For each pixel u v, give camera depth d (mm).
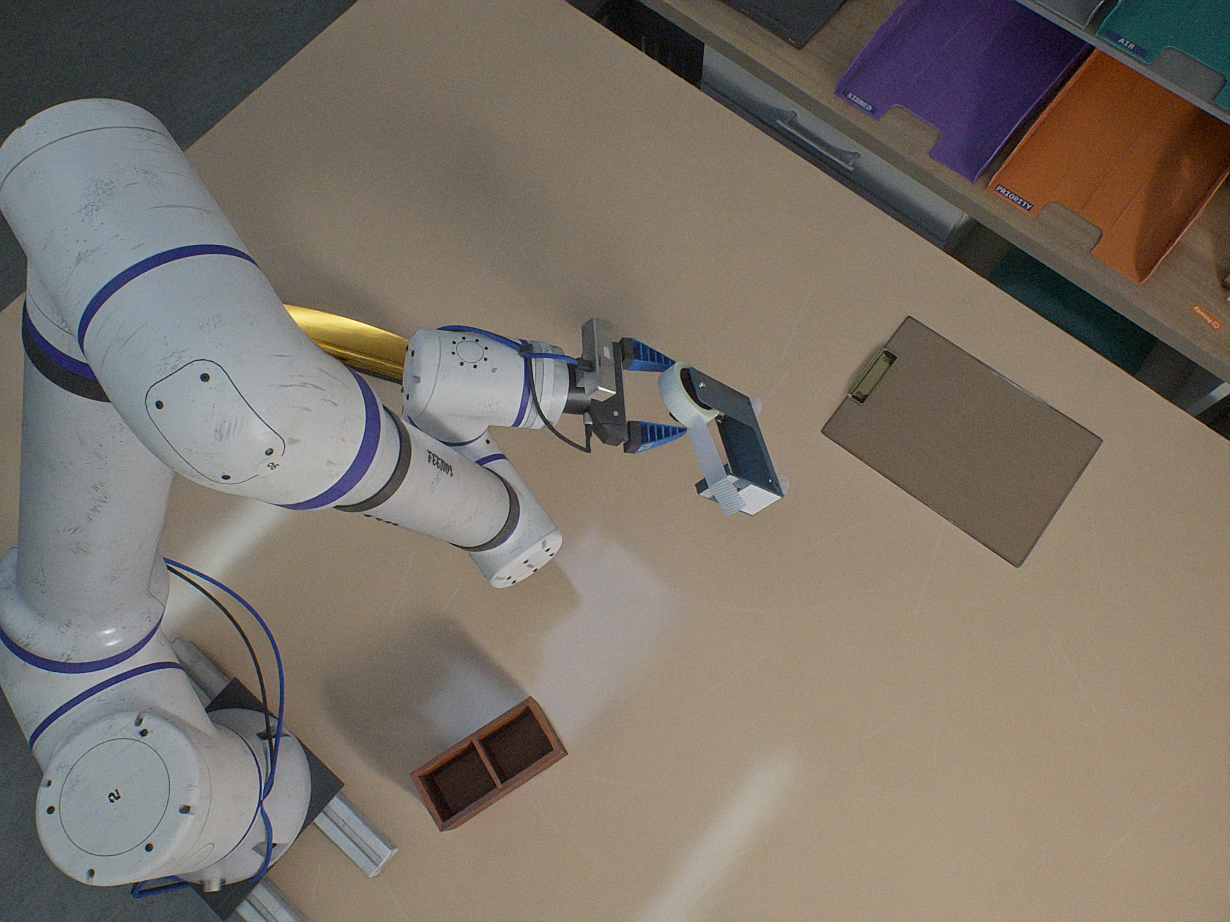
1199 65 1323
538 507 1149
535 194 1550
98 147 622
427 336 1071
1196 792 1228
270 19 2638
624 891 1209
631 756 1262
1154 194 1461
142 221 602
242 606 1342
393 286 1502
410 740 1276
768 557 1344
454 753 1181
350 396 669
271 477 617
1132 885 1195
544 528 1127
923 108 1525
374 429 702
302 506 697
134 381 574
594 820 1237
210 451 579
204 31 2631
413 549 1362
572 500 1379
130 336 575
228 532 1378
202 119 2534
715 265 1498
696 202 1537
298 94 1629
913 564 1335
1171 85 1318
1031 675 1281
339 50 1657
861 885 1203
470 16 1674
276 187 1569
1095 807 1225
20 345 1486
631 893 1208
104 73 2593
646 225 1526
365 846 1203
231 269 610
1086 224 1452
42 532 833
